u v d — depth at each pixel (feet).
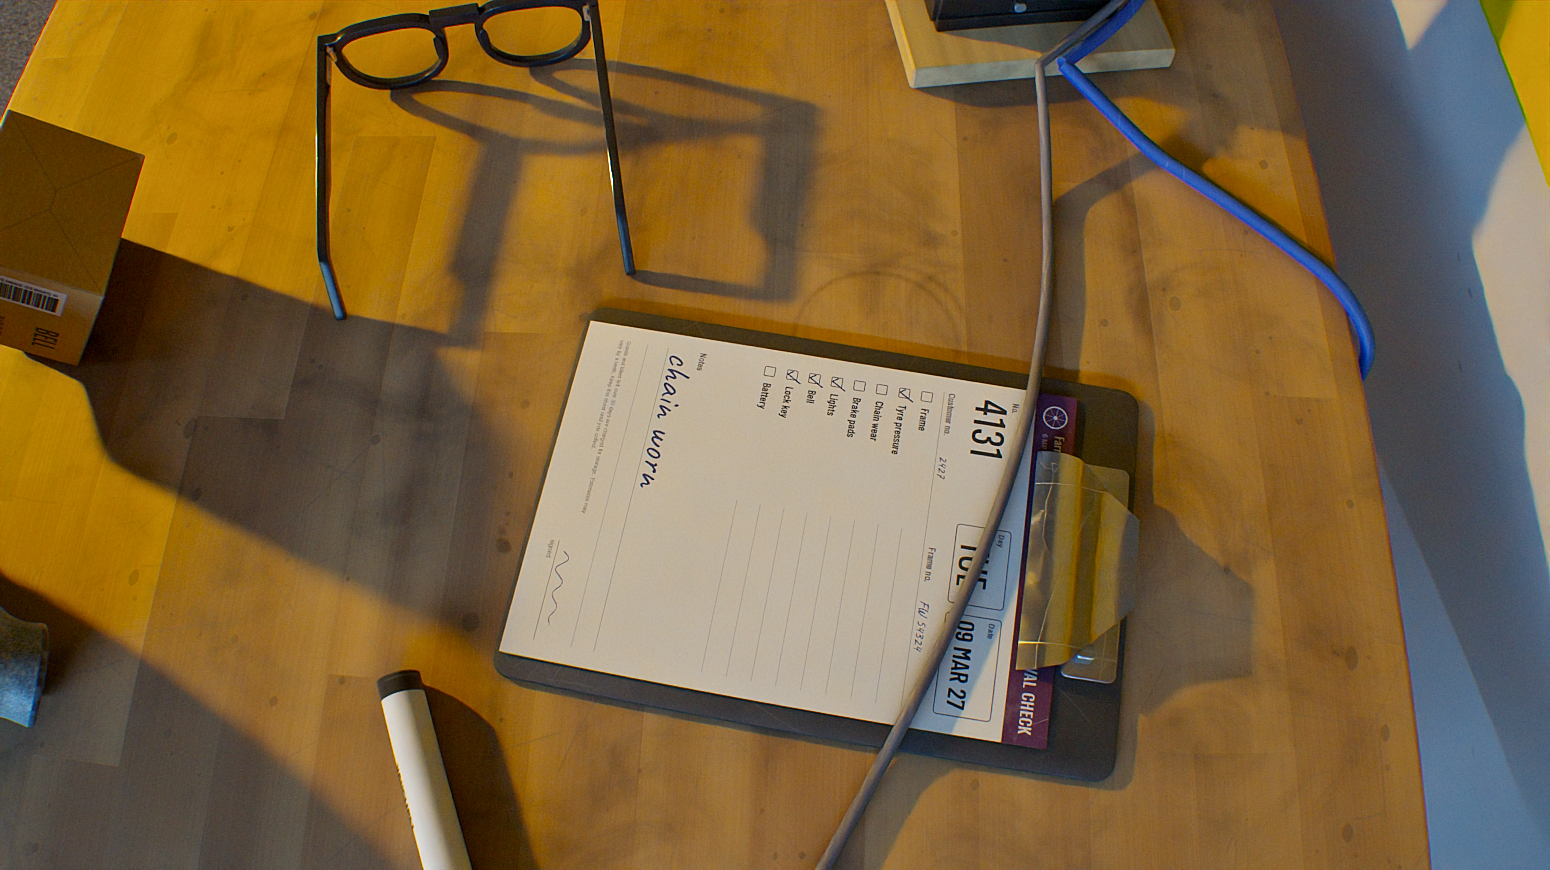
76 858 1.307
